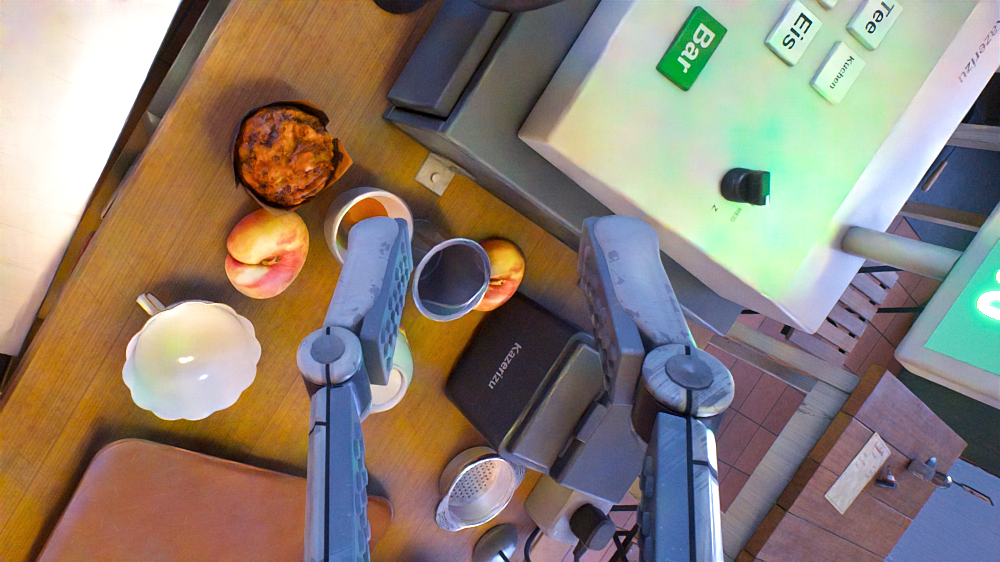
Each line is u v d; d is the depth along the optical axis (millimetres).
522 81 396
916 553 2804
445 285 523
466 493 661
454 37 416
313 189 406
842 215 433
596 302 103
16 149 459
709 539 66
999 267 363
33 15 437
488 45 394
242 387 457
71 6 444
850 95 412
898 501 1552
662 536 67
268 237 438
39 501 474
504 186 450
